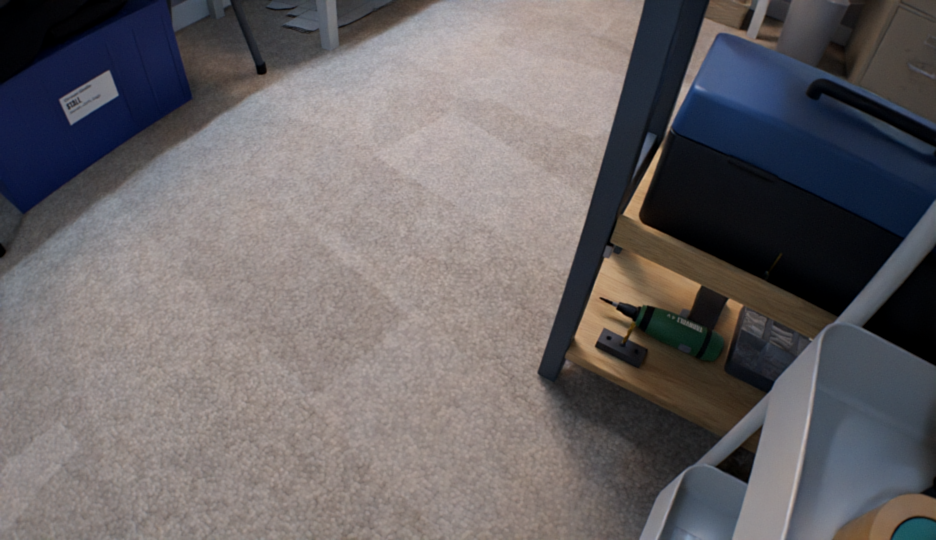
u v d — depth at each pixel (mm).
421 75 1426
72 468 687
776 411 361
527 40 1607
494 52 1537
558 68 1491
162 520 655
